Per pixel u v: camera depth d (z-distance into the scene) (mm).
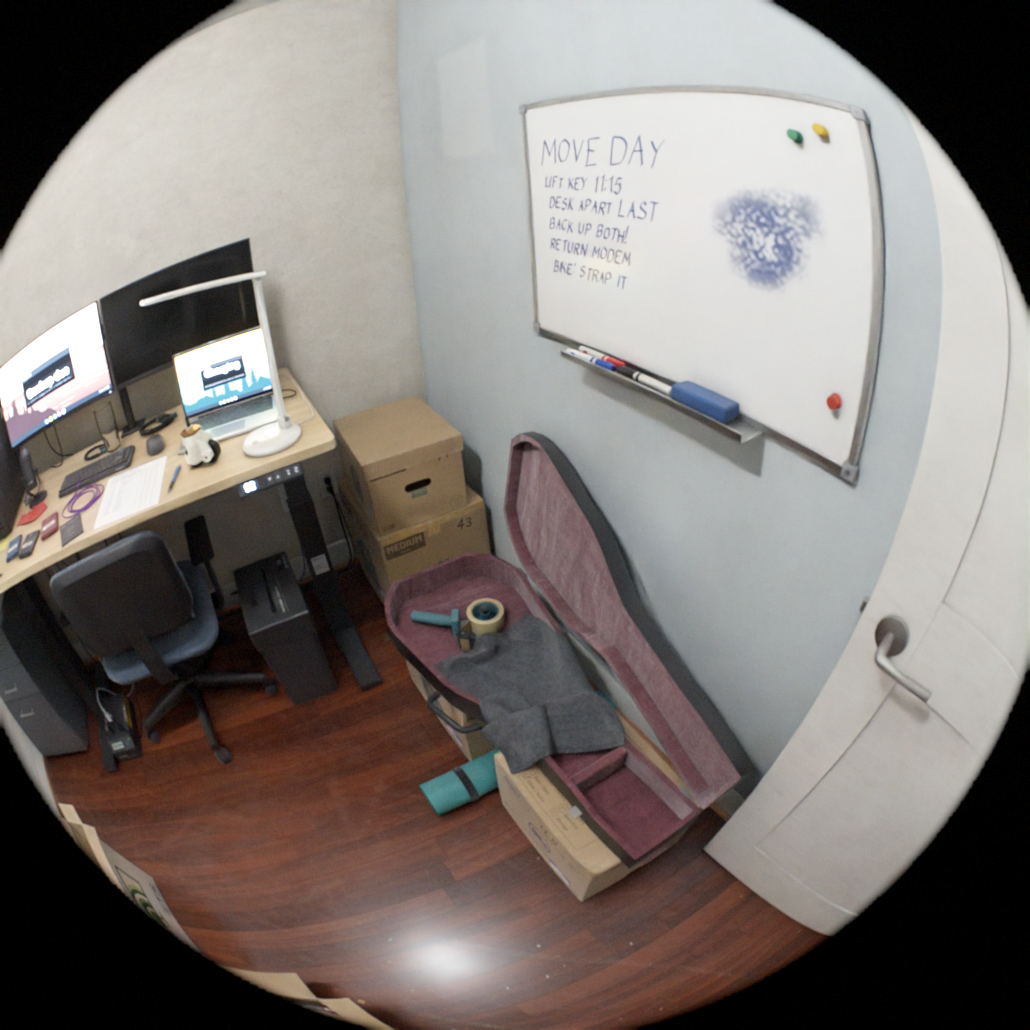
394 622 1518
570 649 1316
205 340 1395
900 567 503
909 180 371
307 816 1265
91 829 642
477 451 1896
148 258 1303
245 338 1409
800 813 747
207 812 1204
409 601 1603
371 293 1836
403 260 1839
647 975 732
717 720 873
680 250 823
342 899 1018
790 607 875
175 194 1243
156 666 1173
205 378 1388
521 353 1428
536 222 1137
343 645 1834
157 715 1416
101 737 1310
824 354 652
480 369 1669
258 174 1387
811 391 698
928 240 401
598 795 1024
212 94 1083
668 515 1126
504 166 1167
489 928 960
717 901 926
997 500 339
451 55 1117
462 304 1625
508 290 1372
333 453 2043
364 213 1672
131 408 1423
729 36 469
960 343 340
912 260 448
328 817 1271
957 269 299
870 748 579
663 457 1082
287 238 1570
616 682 1545
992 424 324
